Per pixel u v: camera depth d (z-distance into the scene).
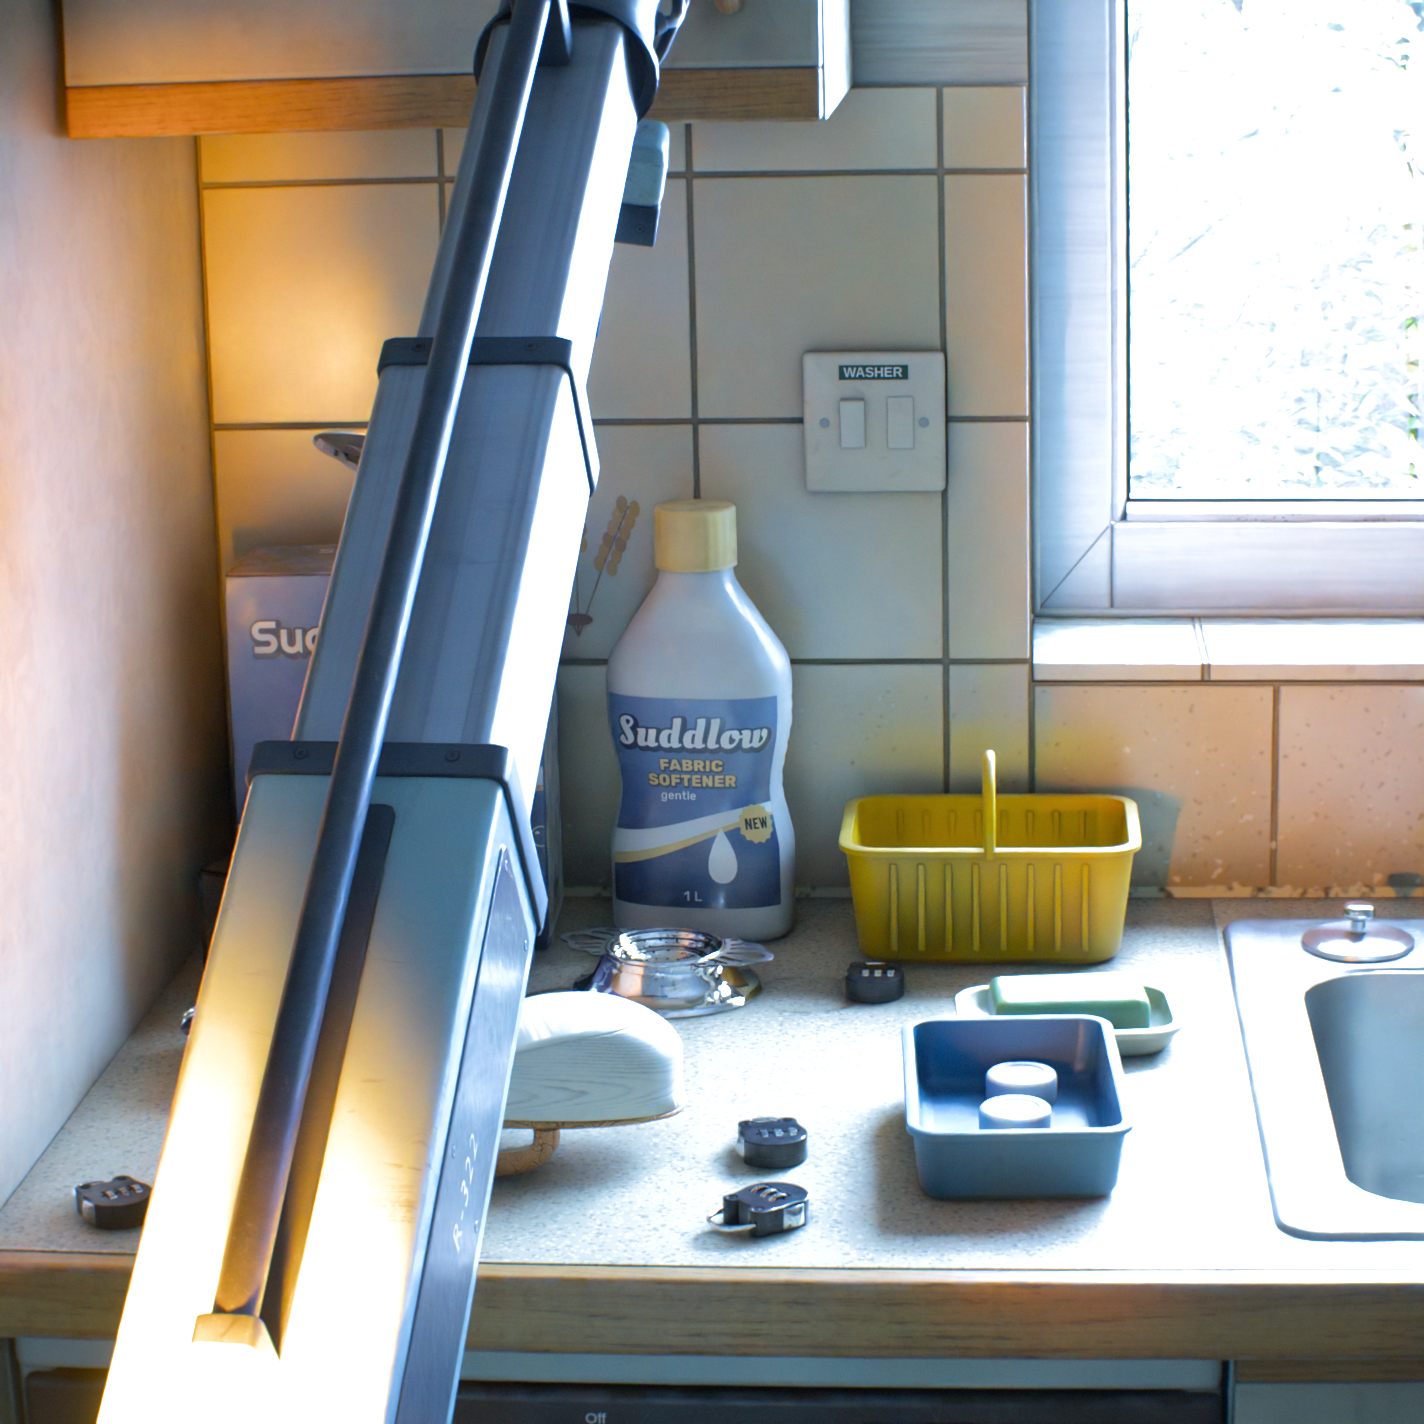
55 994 1.797
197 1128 1.123
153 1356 1.066
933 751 2.153
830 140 2.068
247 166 2.103
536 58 1.439
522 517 1.303
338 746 1.191
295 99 1.774
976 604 2.128
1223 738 2.134
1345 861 2.146
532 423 1.336
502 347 1.364
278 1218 1.069
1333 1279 1.568
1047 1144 1.662
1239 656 2.138
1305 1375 1.617
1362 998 2.007
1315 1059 1.862
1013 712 2.142
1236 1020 1.929
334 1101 1.123
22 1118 1.733
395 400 1.353
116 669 1.925
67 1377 1.697
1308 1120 1.765
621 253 2.095
